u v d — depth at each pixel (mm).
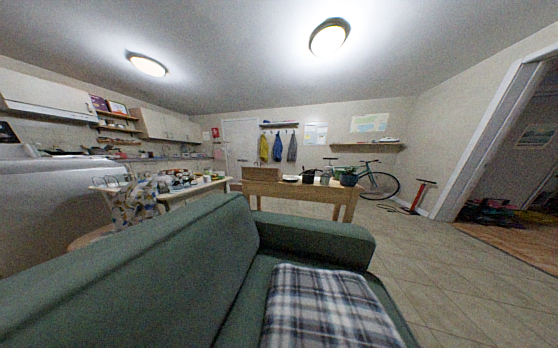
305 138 2386
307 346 231
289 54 1094
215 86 1628
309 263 489
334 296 315
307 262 494
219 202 375
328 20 814
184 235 245
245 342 279
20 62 1218
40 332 113
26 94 1126
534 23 817
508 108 1002
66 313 125
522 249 986
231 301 315
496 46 989
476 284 710
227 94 1843
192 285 225
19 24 864
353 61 1166
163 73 1320
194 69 1304
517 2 707
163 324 178
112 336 137
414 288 685
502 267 822
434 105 1551
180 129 2500
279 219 587
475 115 1153
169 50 1067
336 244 493
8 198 588
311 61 1172
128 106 1964
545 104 1343
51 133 1397
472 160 1159
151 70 1234
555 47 793
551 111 1347
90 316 131
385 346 233
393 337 249
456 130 1290
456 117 1303
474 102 1171
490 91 1072
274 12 772
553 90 1279
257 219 594
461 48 1012
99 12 784
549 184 1718
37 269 189
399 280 728
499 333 514
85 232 806
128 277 165
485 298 641
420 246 1005
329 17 796
